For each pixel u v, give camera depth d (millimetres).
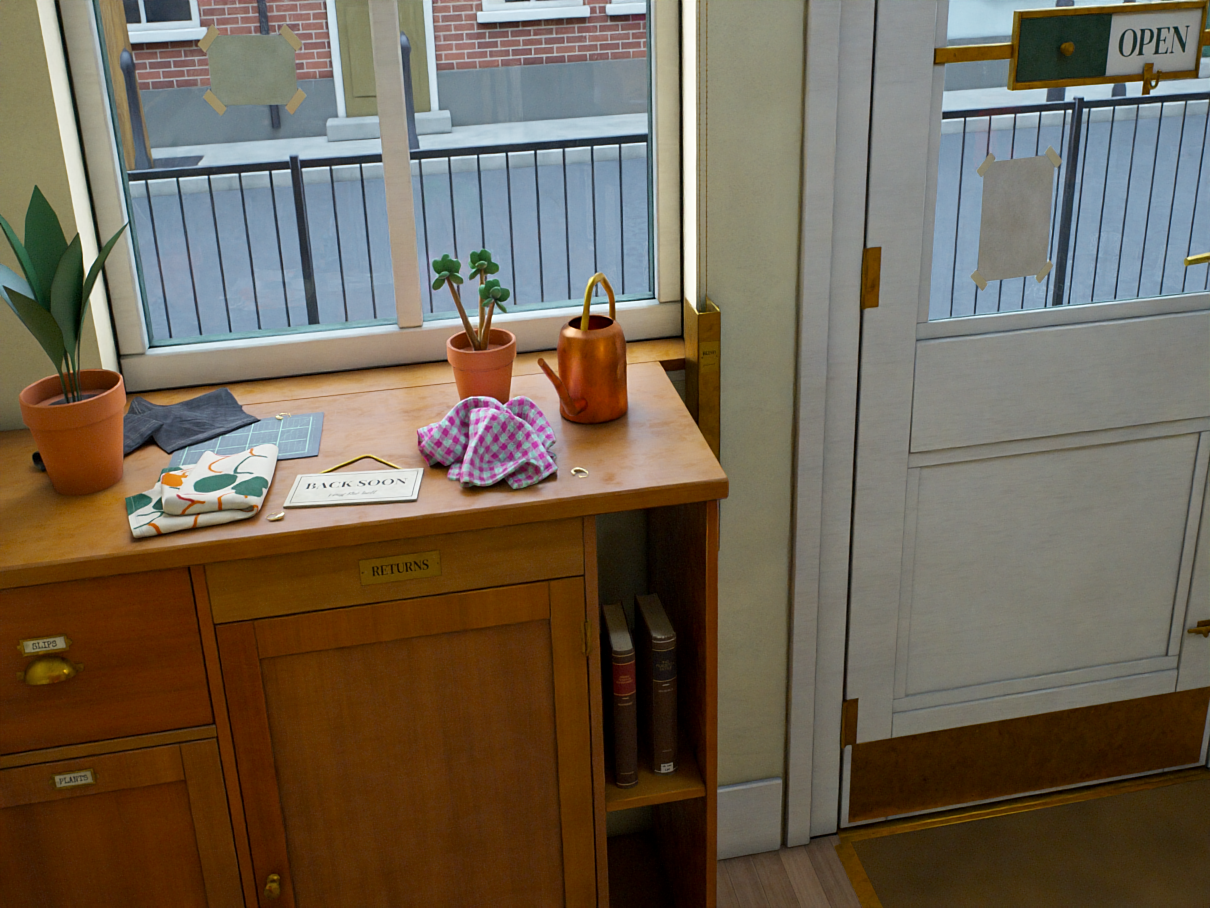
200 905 1821
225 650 1681
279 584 1663
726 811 2527
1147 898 2426
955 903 2432
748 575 2364
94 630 1633
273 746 1754
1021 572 2511
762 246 2142
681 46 2102
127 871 1776
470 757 1826
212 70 2004
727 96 2040
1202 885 2452
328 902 1864
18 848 1729
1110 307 2340
